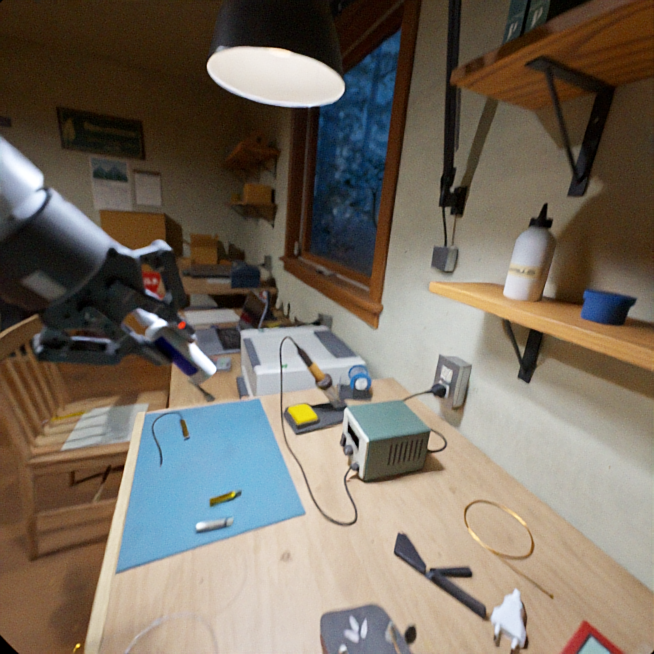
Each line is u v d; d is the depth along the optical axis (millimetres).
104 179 2936
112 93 2789
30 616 1078
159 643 354
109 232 2895
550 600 432
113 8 2006
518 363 639
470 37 713
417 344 921
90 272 224
